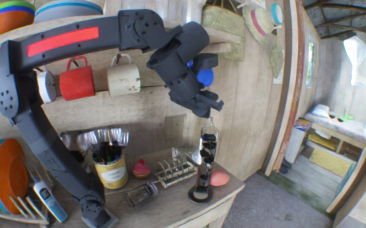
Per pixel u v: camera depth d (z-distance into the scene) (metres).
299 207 0.892
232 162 1.139
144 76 0.483
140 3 0.486
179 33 0.230
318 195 0.931
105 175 0.377
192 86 0.277
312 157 1.634
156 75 0.504
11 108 0.110
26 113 0.138
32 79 0.164
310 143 2.051
